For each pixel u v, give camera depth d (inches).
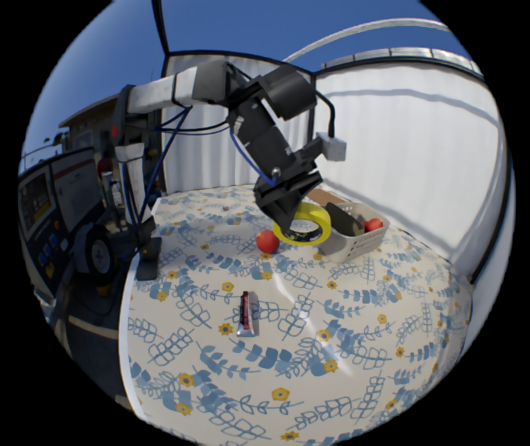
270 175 8.42
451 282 7.65
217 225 23.44
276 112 7.03
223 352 7.18
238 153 38.92
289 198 9.07
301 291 13.26
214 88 5.99
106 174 54.16
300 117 42.52
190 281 13.19
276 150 7.65
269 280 14.56
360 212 23.49
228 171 39.57
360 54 28.44
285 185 8.39
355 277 14.32
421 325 5.60
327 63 42.86
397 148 22.05
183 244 18.34
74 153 23.17
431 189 16.25
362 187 32.07
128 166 9.27
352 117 30.63
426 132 15.03
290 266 16.50
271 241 16.95
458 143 8.65
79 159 27.34
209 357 6.52
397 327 7.03
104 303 24.44
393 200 24.65
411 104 15.71
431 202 16.37
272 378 5.43
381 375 3.24
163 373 3.80
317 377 5.14
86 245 25.04
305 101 6.37
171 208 27.32
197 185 37.87
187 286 12.53
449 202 12.53
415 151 18.29
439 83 7.33
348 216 17.27
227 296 12.32
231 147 37.69
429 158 15.89
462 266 7.73
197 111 30.55
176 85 6.42
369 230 17.65
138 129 9.02
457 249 9.95
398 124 20.27
